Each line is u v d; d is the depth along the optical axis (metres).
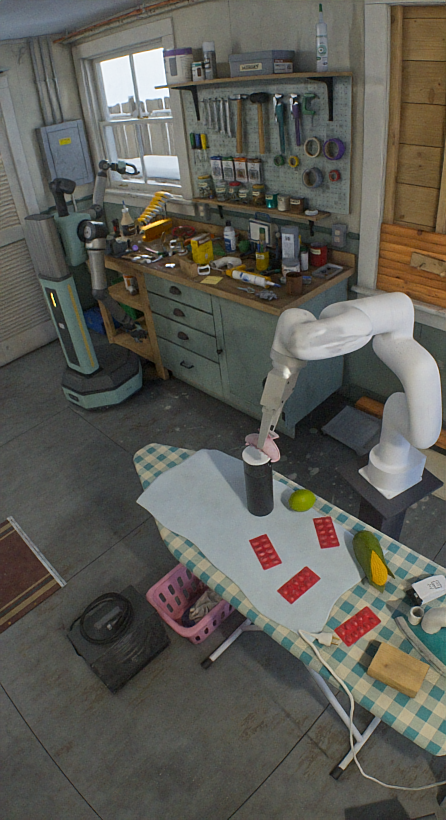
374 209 2.173
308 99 2.083
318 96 2.041
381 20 1.650
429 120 1.840
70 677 1.675
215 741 1.470
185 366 2.943
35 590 1.998
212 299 2.465
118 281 3.865
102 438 2.841
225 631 1.813
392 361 0.941
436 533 2.109
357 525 1.145
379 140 1.968
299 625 0.946
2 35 2.413
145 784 1.352
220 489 1.275
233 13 2.084
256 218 2.543
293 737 1.465
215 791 1.330
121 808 1.281
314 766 1.378
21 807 1.251
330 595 0.997
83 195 3.659
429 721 0.761
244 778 1.362
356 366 2.804
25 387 3.374
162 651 1.752
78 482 2.548
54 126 3.154
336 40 1.845
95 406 3.007
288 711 1.542
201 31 2.269
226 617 1.857
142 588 1.996
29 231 2.450
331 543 1.105
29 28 2.420
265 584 1.032
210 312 2.535
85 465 2.656
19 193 3.203
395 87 1.819
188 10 2.237
